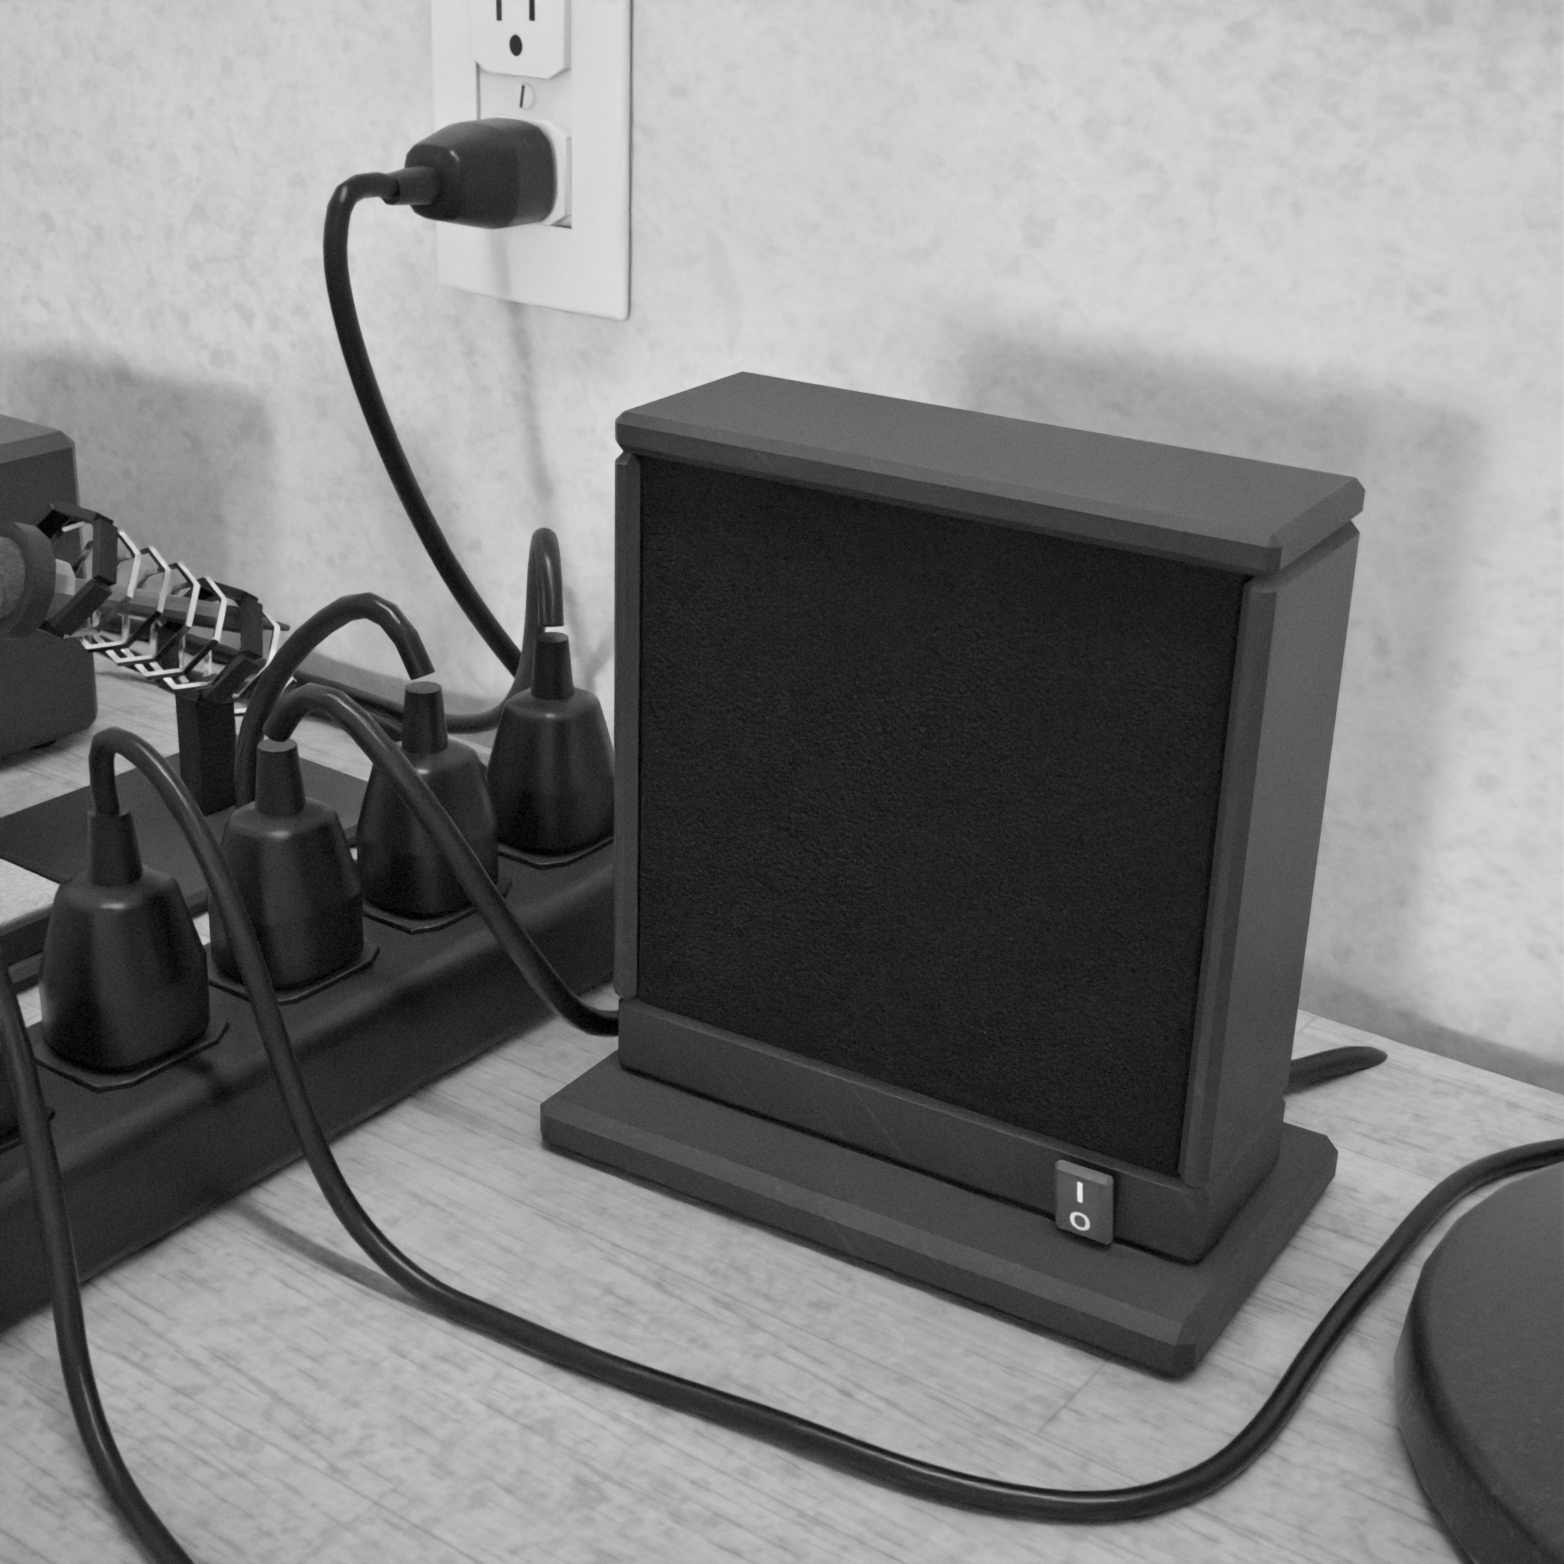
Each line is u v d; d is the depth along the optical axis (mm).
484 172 618
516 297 664
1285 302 537
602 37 620
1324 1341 439
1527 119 493
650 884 487
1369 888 569
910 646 435
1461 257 510
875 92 583
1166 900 423
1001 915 443
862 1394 427
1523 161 496
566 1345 430
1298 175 526
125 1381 424
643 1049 503
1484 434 519
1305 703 422
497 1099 519
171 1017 465
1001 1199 466
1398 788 557
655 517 456
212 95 718
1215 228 541
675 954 489
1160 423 564
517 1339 434
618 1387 427
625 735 475
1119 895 428
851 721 447
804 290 613
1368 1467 413
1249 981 432
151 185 746
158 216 748
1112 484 415
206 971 474
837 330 610
